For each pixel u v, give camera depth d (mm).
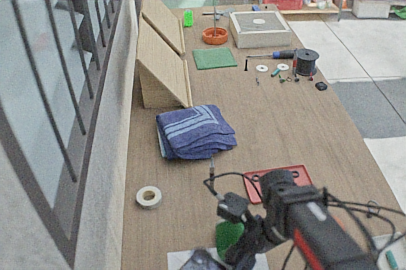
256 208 859
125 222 840
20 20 416
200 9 1757
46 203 456
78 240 577
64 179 624
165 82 1087
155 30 1353
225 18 1666
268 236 596
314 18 3661
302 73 1286
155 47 1177
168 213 857
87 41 887
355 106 2516
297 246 455
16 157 379
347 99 2580
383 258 729
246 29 1434
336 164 954
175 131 976
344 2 3703
